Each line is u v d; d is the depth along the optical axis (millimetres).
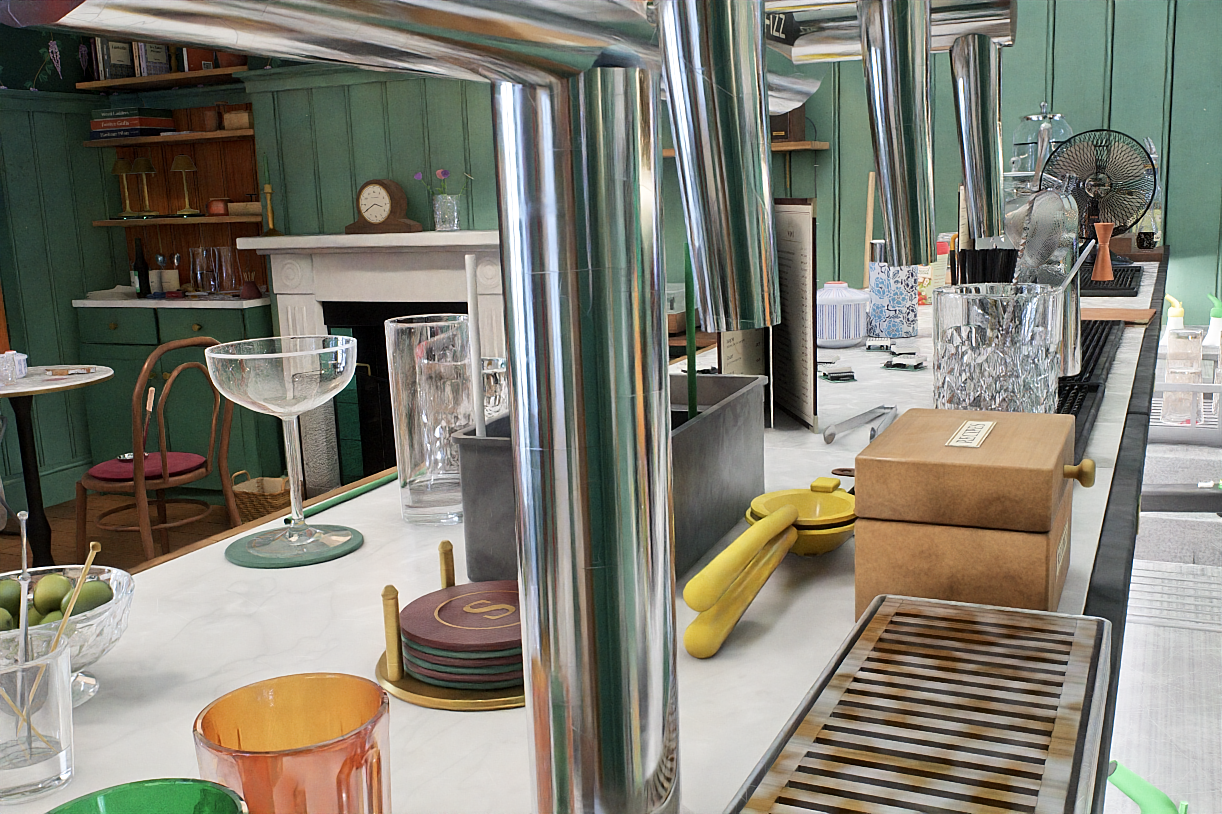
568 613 382
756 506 760
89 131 5397
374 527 878
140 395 3524
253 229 5275
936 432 682
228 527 4813
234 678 609
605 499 373
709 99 194
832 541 734
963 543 614
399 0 251
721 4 191
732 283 200
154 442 5189
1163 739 1004
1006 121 3862
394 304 4566
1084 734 501
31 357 5176
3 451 5075
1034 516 596
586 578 378
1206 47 3584
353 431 4427
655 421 379
